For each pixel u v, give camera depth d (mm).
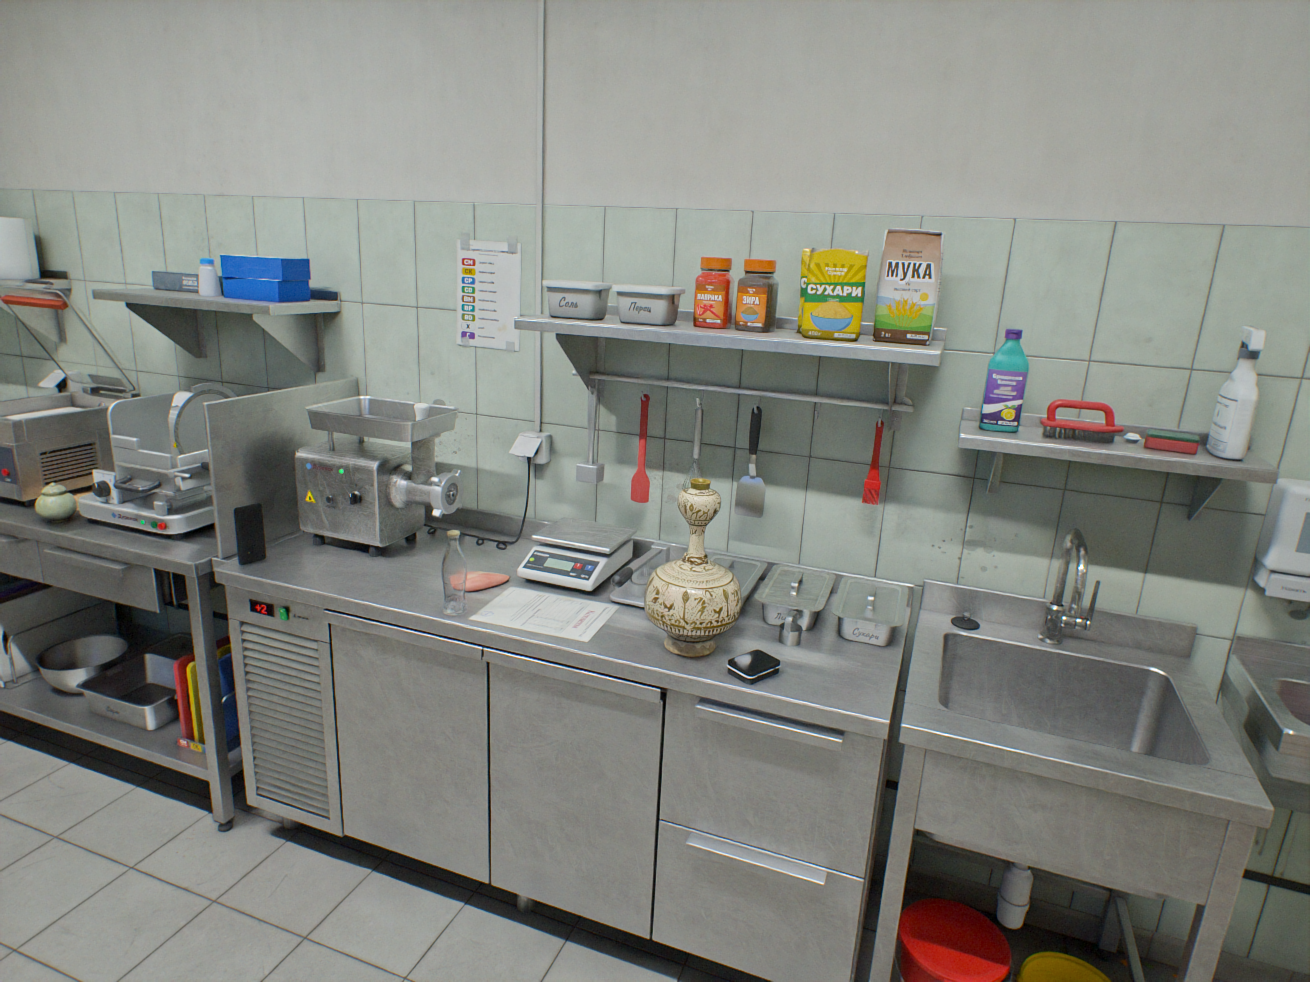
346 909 2129
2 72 2779
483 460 2465
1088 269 1787
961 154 1821
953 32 1771
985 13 1742
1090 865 1494
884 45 1823
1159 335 1770
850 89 1869
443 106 2235
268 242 2554
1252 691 1712
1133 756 1477
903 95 1833
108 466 2699
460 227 2305
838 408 2051
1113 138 1714
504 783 1961
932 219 1873
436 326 2410
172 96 2550
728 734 1708
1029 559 1976
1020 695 1933
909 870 2279
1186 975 1478
